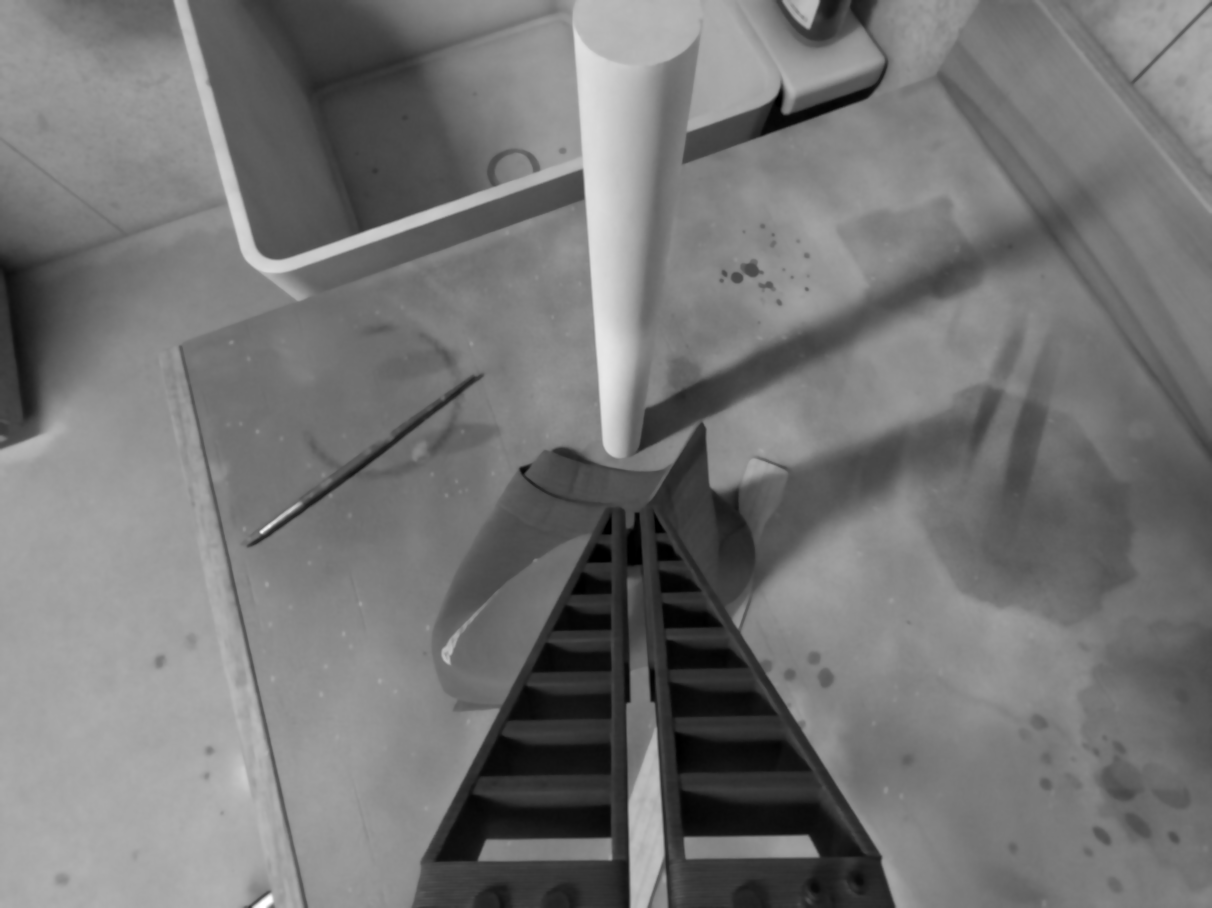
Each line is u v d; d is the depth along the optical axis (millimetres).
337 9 840
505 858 333
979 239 442
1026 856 331
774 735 105
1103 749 345
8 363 1350
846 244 442
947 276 434
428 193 875
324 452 401
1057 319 423
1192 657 359
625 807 94
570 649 123
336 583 377
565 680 114
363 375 417
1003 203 451
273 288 1456
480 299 433
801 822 102
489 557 367
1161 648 360
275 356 422
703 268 438
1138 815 336
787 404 407
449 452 400
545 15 962
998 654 360
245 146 567
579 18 113
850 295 430
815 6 511
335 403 411
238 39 685
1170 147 355
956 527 382
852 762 345
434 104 921
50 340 1423
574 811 100
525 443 401
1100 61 374
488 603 293
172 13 1112
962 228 445
